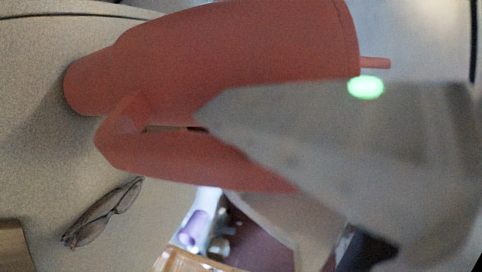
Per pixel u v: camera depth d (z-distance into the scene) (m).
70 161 0.154
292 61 0.067
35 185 0.112
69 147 0.154
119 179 0.217
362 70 2.093
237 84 0.079
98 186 0.184
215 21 0.078
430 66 0.669
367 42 1.784
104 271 0.160
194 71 0.083
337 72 0.061
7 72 0.090
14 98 0.099
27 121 0.112
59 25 0.134
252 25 0.071
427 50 0.668
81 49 0.165
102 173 0.192
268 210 0.058
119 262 0.188
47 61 0.128
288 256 2.627
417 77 0.872
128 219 0.222
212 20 0.079
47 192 0.123
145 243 0.246
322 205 0.051
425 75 0.754
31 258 0.074
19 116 0.104
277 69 0.070
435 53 0.575
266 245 3.003
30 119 0.115
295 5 0.066
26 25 0.099
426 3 0.499
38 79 0.121
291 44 0.065
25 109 0.110
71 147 0.157
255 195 0.065
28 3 0.094
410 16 0.771
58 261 0.109
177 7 2.067
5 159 0.087
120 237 0.202
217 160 0.050
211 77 0.081
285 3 0.068
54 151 0.137
